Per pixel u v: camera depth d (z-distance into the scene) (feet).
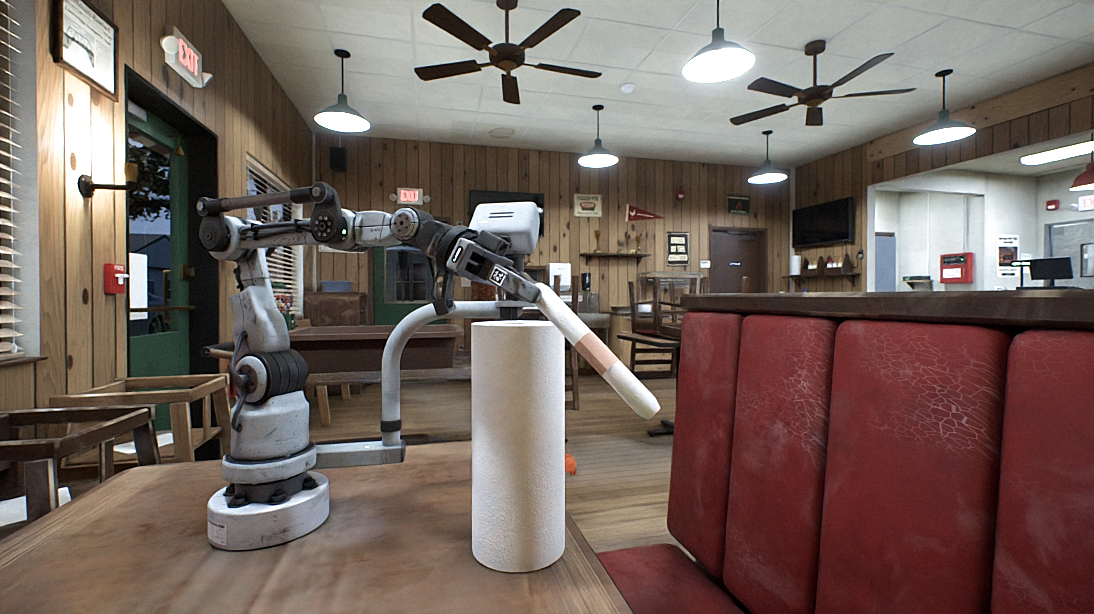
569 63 12.600
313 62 12.527
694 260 21.864
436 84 13.835
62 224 5.537
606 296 20.800
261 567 1.758
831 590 2.301
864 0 9.927
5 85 4.883
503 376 1.717
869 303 2.244
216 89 9.632
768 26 10.892
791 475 2.603
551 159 20.135
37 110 5.186
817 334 2.522
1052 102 13.387
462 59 12.378
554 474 1.782
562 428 1.839
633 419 13.113
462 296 19.249
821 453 2.471
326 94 14.505
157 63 7.514
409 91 14.297
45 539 1.965
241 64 10.947
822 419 2.476
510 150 19.695
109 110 6.368
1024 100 14.013
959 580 1.784
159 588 1.633
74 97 5.734
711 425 3.344
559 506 1.813
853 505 2.226
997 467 1.745
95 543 1.932
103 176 6.245
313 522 2.025
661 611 2.930
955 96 14.731
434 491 2.442
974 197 21.044
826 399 2.473
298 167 15.818
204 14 9.120
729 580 3.024
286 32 11.103
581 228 20.490
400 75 13.264
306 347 4.329
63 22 5.523
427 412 13.949
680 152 20.408
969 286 21.251
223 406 6.368
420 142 18.796
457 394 16.514
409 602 1.555
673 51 11.992
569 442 11.055
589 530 6.893
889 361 2.114
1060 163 19.346
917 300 2.024
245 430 1.944
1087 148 16.671
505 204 2.156
